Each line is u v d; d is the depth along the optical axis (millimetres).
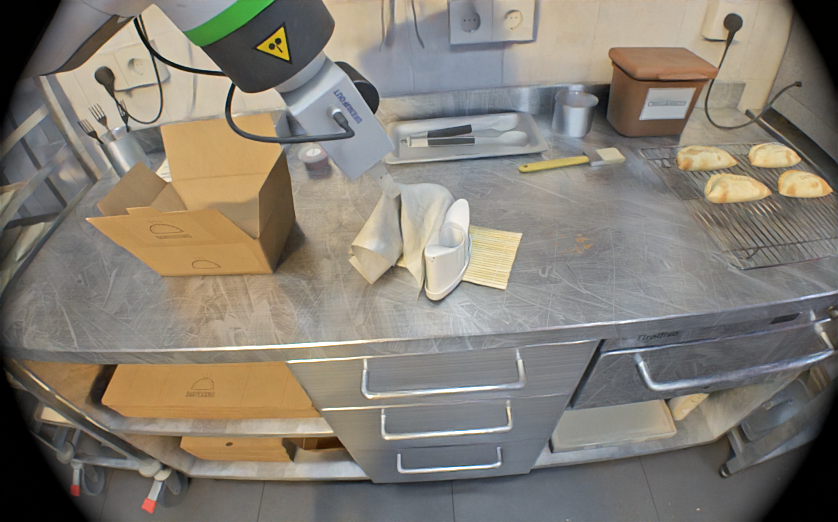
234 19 236
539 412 672
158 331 506
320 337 485
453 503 1076
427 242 469
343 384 564
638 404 1064
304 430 765
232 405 729
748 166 690
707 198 574
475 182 706
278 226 578
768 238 548
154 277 585
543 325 474
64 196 1008
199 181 627
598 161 711
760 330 548
